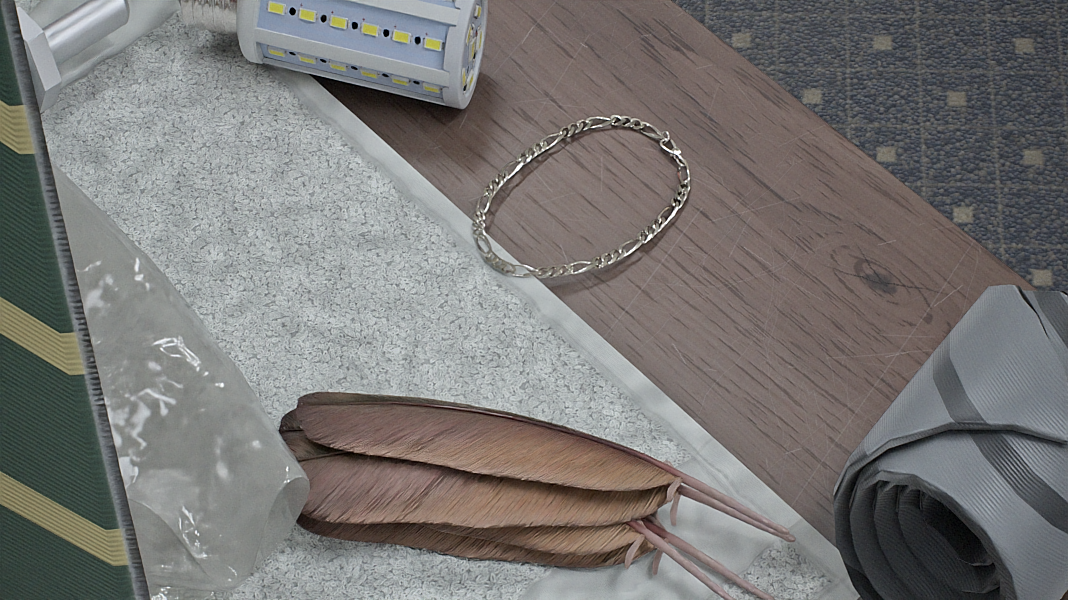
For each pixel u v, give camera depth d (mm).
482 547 843
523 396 884
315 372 894
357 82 972
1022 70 2271
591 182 948
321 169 951
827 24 2314
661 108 969
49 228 556
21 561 607
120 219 941
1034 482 782
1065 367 801
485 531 842
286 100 973
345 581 841
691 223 934
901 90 2262
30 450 588
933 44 2294
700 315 908
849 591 831
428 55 953
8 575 609
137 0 1009
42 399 580
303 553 849
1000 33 2299
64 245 561
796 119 963
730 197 941
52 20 1005
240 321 909
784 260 922
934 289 911
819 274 917
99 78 984
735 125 962
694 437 871
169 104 975
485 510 836
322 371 894
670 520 851
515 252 929
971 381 793
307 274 921
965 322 823
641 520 844
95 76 985
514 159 957
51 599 617
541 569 841
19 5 1011
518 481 841
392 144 964
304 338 903
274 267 924
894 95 2258
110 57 991
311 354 899
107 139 965
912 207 935
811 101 2258
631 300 914
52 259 560
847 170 947
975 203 2179
